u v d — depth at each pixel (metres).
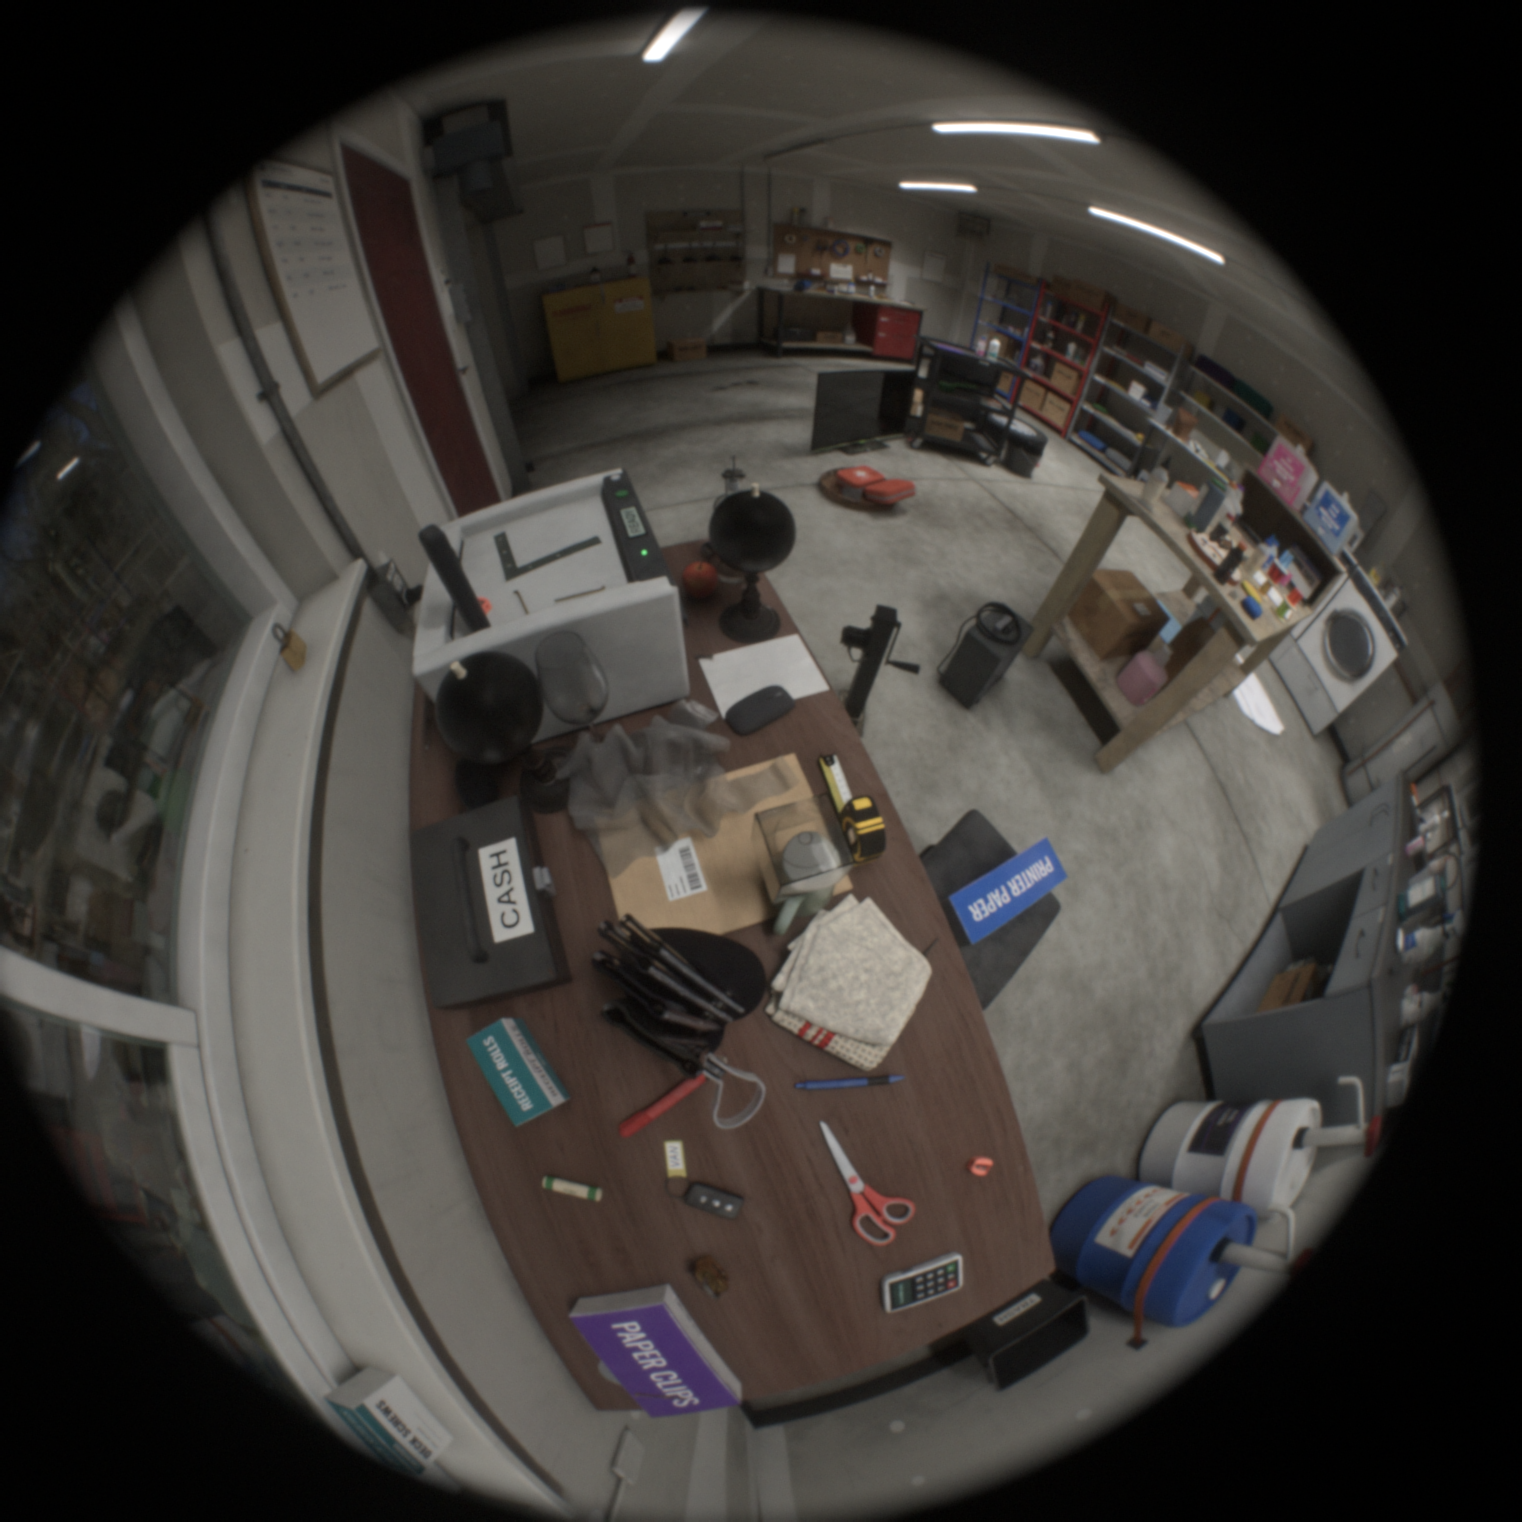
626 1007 0.291
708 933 0.560
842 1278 0.338
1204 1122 0.605
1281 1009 0.549
